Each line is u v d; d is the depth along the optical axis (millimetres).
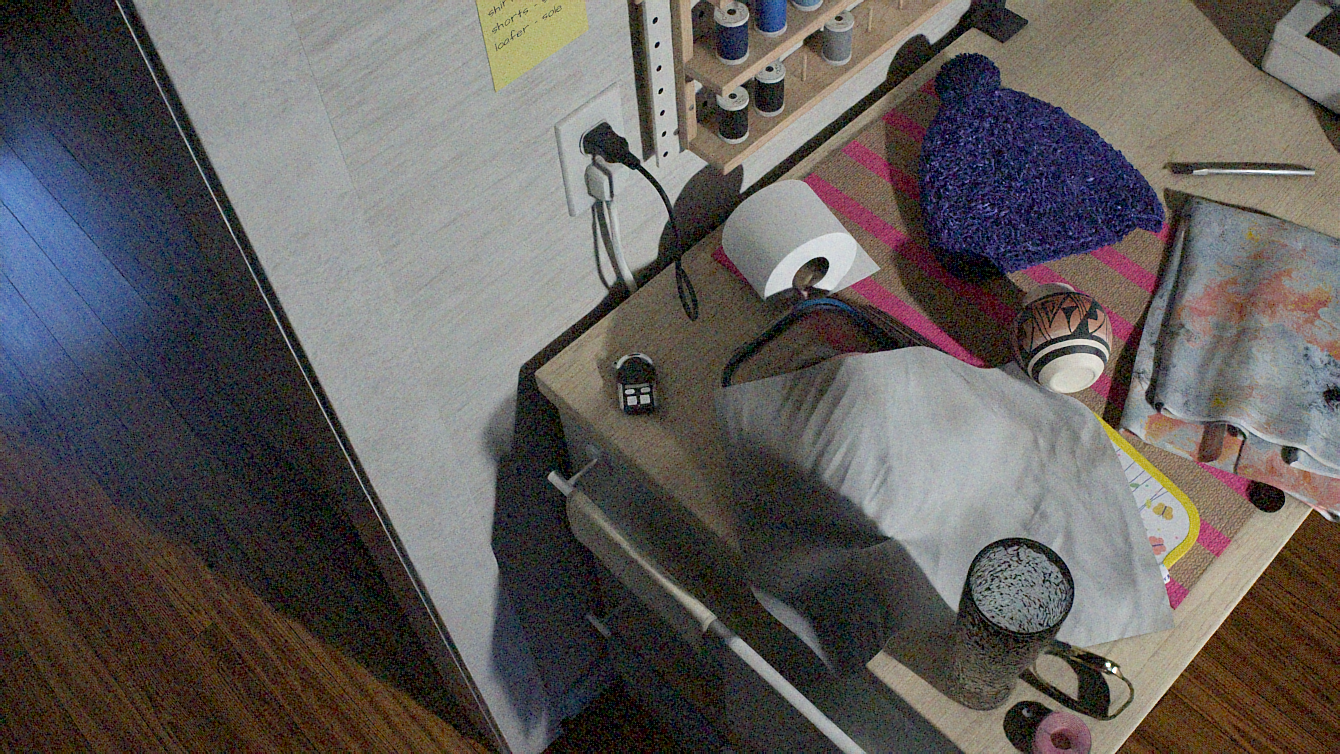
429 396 1086
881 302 1193
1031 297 1111
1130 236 1218
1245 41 1368
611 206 1105
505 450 1271
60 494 2151
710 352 1179
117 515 2121
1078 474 1068
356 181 889
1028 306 1088
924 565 1003
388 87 856
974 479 1054
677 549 1223
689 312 1121
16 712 1930
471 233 1020
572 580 1588
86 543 2094
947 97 1302
